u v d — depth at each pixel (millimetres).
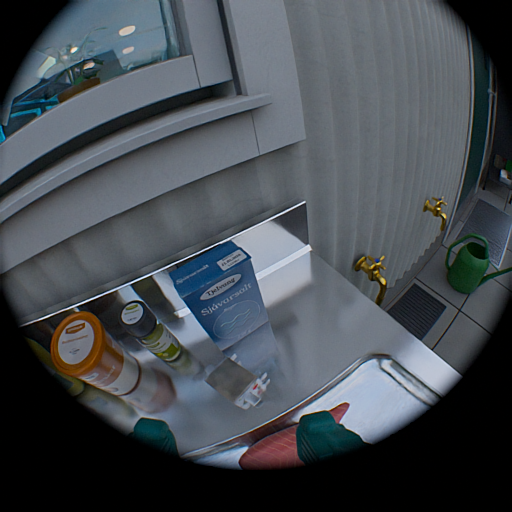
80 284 307
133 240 322
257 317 295
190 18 245
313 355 256
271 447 142
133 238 321
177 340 284
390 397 170
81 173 211
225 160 320
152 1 2145
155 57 5521
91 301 261
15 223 194
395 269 944
